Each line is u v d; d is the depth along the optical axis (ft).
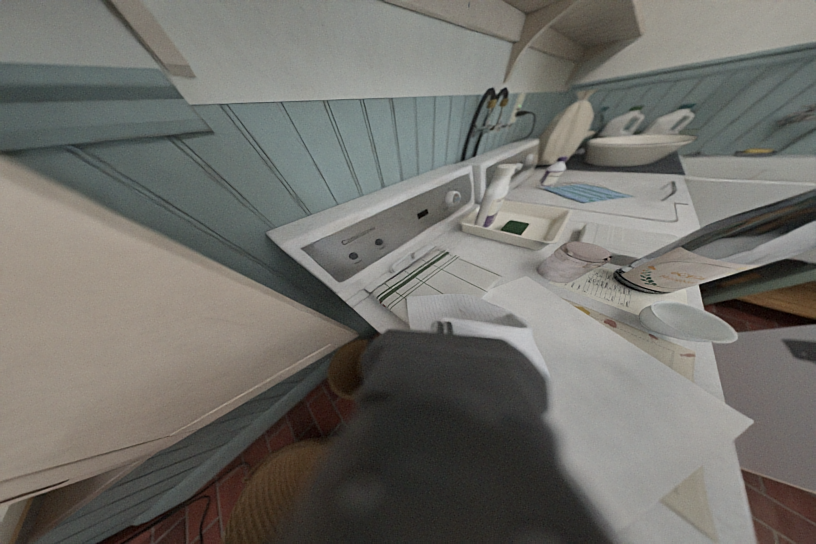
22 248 0.271
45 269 0.297
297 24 0.720
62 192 0.273
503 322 0.730
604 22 1.904
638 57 2.751
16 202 0.242
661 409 0.613
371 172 1.377
